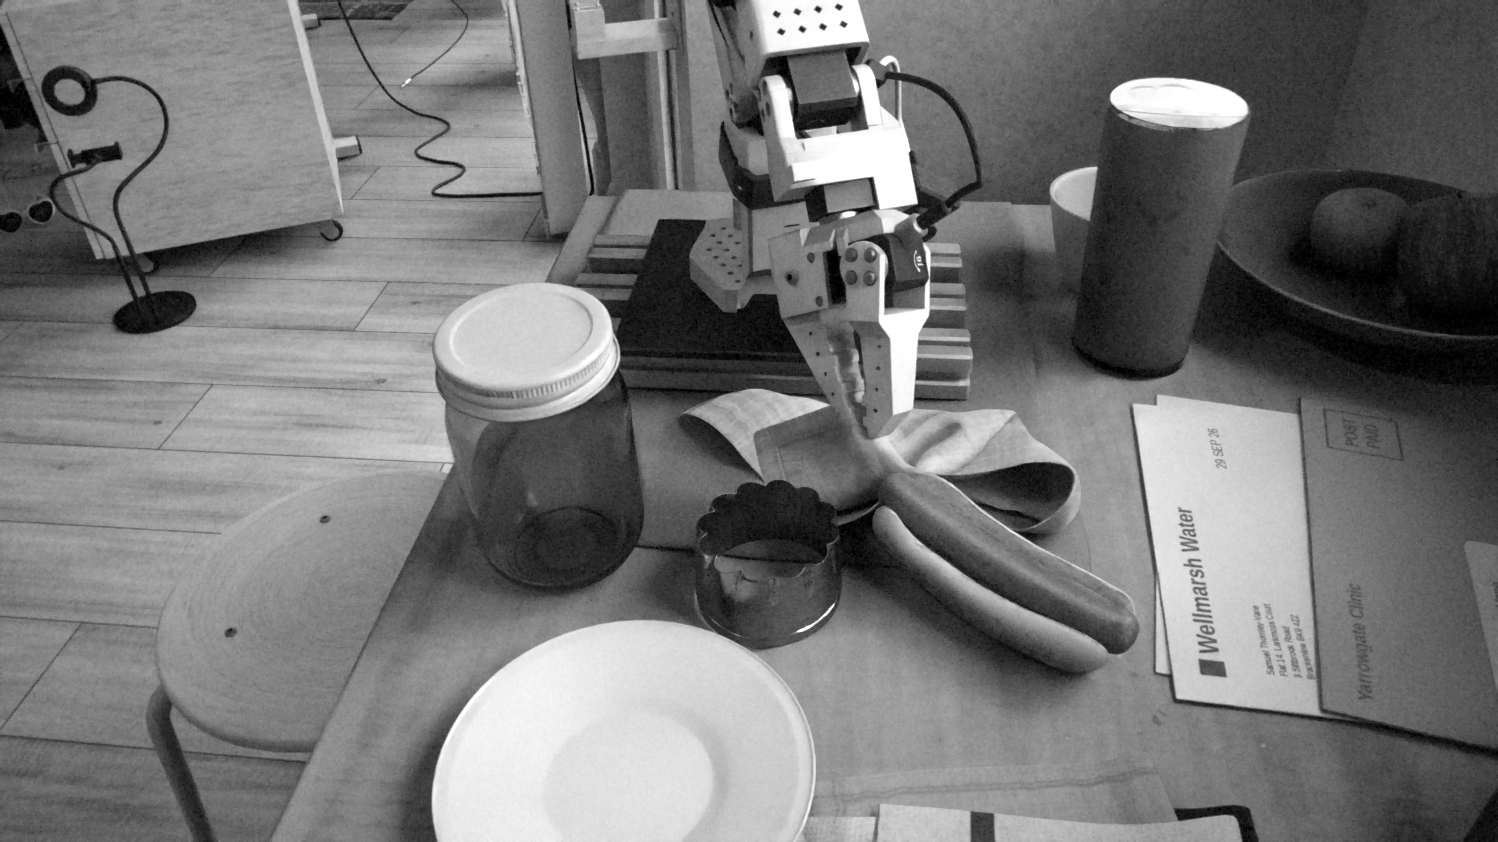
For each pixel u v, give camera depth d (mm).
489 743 425
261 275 2310
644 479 573
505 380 422
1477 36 889
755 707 436
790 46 492
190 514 1692
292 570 941
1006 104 1189
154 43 2054
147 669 1440
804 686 463
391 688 468
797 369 623
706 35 1178
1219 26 1117
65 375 2020
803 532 523
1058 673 465
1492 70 866
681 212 824
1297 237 738
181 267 2351
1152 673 463
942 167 1240
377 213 2536
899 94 569
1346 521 528
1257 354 656
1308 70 1133
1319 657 462
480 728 429
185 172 2202
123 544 1640
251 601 912
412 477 1040
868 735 442
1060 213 682
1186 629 479
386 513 999
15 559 1618
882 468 512
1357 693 445
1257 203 743
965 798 410
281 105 2195
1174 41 1131
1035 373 646
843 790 418
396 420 1877
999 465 543
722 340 609
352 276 2295
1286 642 472
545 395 425
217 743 1341
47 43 1992
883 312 481
